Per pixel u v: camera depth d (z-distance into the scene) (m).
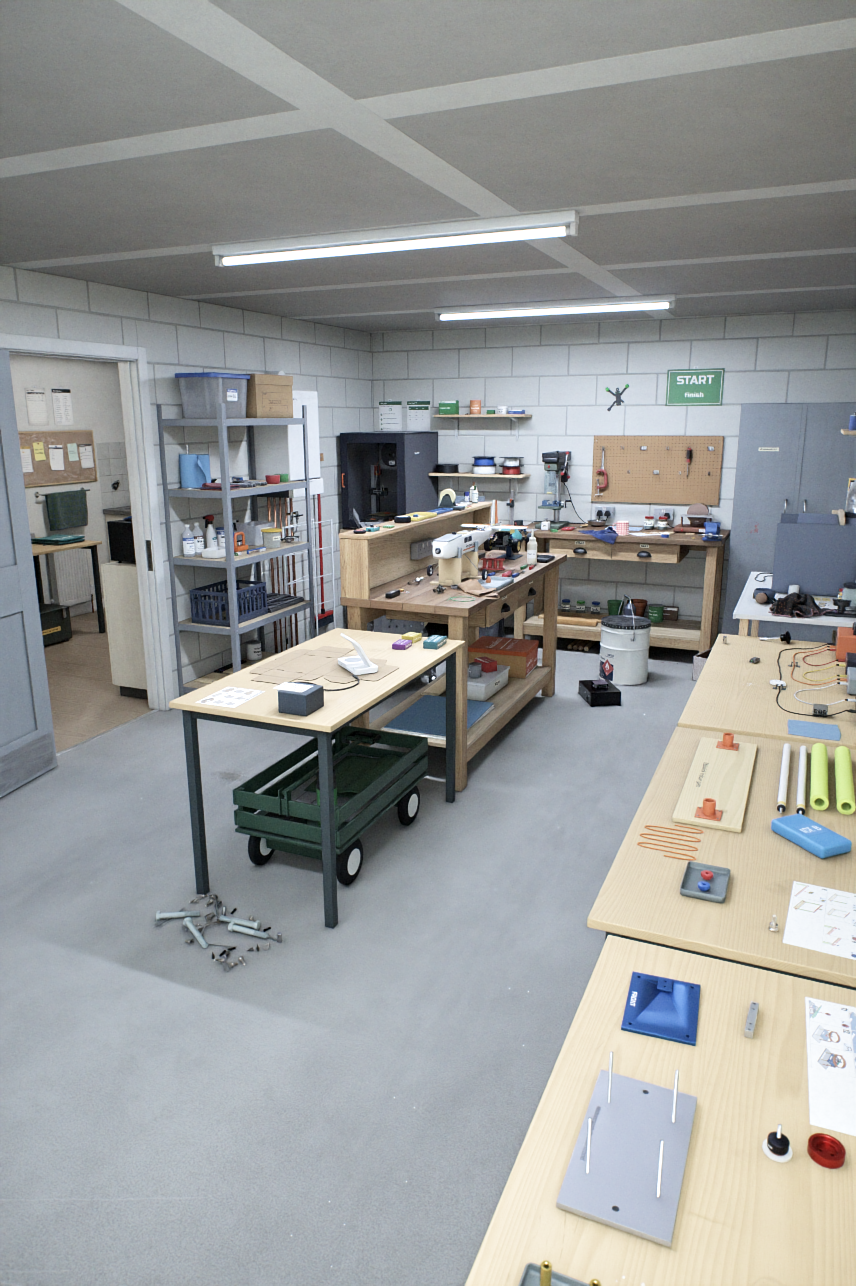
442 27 1.571
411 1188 2.012
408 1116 2.220
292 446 5.807
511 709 4.789
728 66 1.751
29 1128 2.188
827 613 3.907
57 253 3.696
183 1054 2.440
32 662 4.232
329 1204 1.973
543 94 1.898
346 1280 1.799
